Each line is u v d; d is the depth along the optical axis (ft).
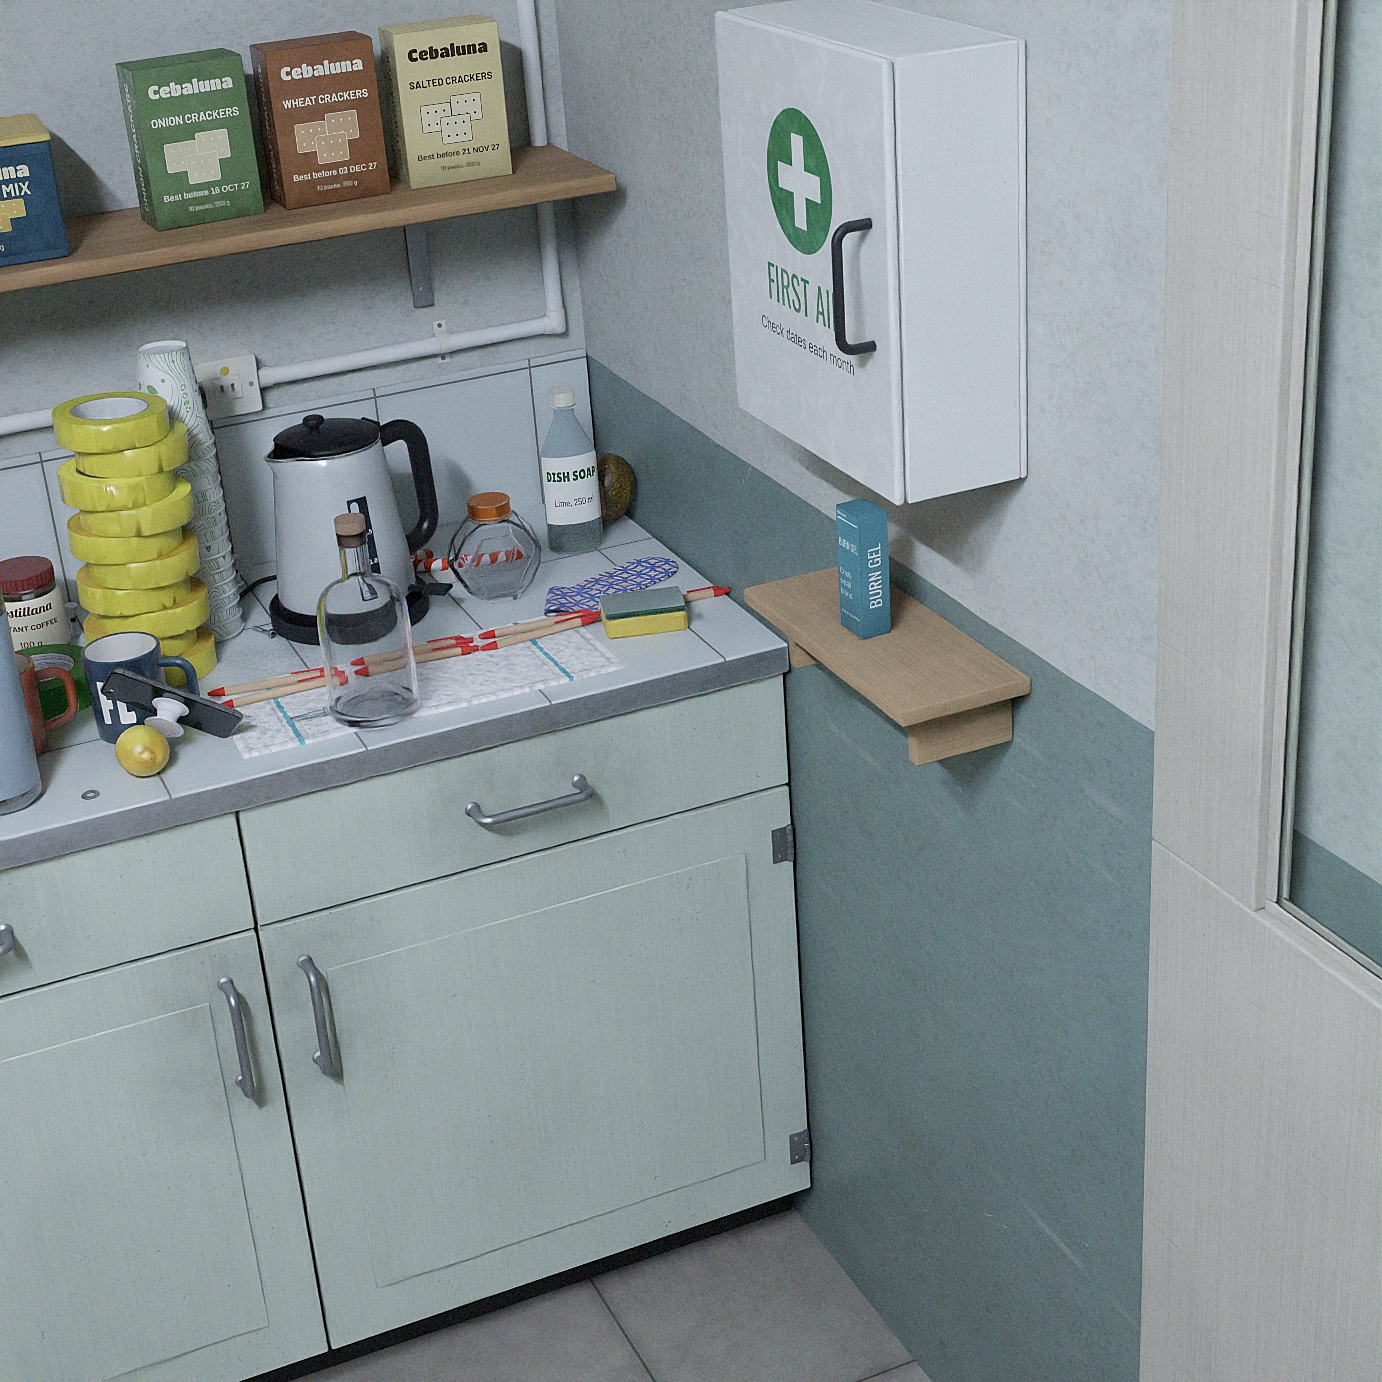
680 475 8.705
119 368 8.609
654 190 8.280
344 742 7.580
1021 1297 7.568
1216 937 5.620
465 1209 8.438
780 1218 9.397
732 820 8.295
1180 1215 6.115
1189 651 5.434
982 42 5.739
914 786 7.411
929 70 5.672
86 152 8.268
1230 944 5.568
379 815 7.686
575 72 8.739
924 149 5.749
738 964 8.537
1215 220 4.944
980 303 5.986
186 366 8.029
